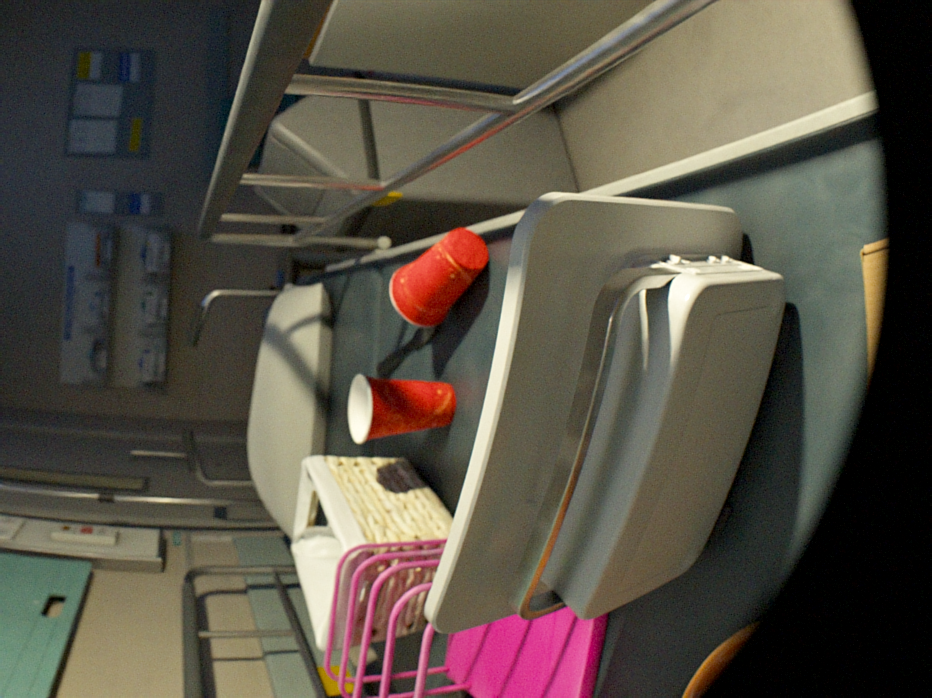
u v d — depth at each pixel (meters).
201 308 1.703
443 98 0.404
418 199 1.429
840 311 0.163
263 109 0.421
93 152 3.982
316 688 0.742
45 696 0.772
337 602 0.543
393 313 0.887
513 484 0.241
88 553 1.439
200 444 3.133
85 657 0.977
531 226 0.222
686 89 0.986
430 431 0.703
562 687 0.297
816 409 0.170
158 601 1.261
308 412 1.227
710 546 0.224
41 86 4.048
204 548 1.617
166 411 3.783
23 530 1.555
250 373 3.815
